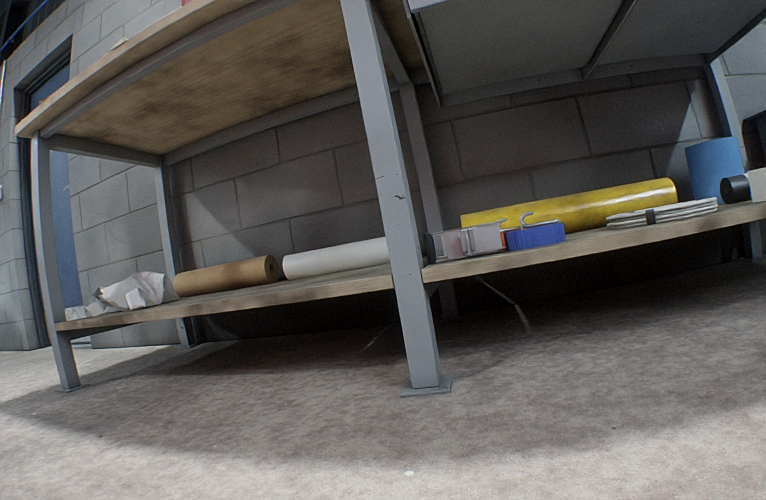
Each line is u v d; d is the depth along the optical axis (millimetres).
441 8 673
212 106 1243
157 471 472
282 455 504
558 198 976
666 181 872
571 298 1169
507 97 1250
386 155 673
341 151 1423
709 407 347
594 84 1161
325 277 1057
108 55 809
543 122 1221
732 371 399
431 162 1335
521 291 1267
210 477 452
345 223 1430
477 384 650
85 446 561
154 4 1687
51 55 2027
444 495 354
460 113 1298
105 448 555
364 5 672
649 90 1104
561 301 1161
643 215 643
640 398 435
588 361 621
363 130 1397
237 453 522
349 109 1409
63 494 387
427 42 814
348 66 1168
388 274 687
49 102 892
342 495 386
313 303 1478
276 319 1526
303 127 1462
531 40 837
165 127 1308
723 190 772
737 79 986
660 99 1094
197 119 1317
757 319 522
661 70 1083
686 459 280
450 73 995
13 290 2170
